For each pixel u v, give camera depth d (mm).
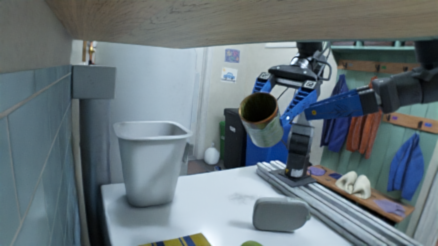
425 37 181
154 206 609
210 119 3535
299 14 184
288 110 412
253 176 869
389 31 179
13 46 125
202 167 3241
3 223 105
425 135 1559
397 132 1742
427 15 131
